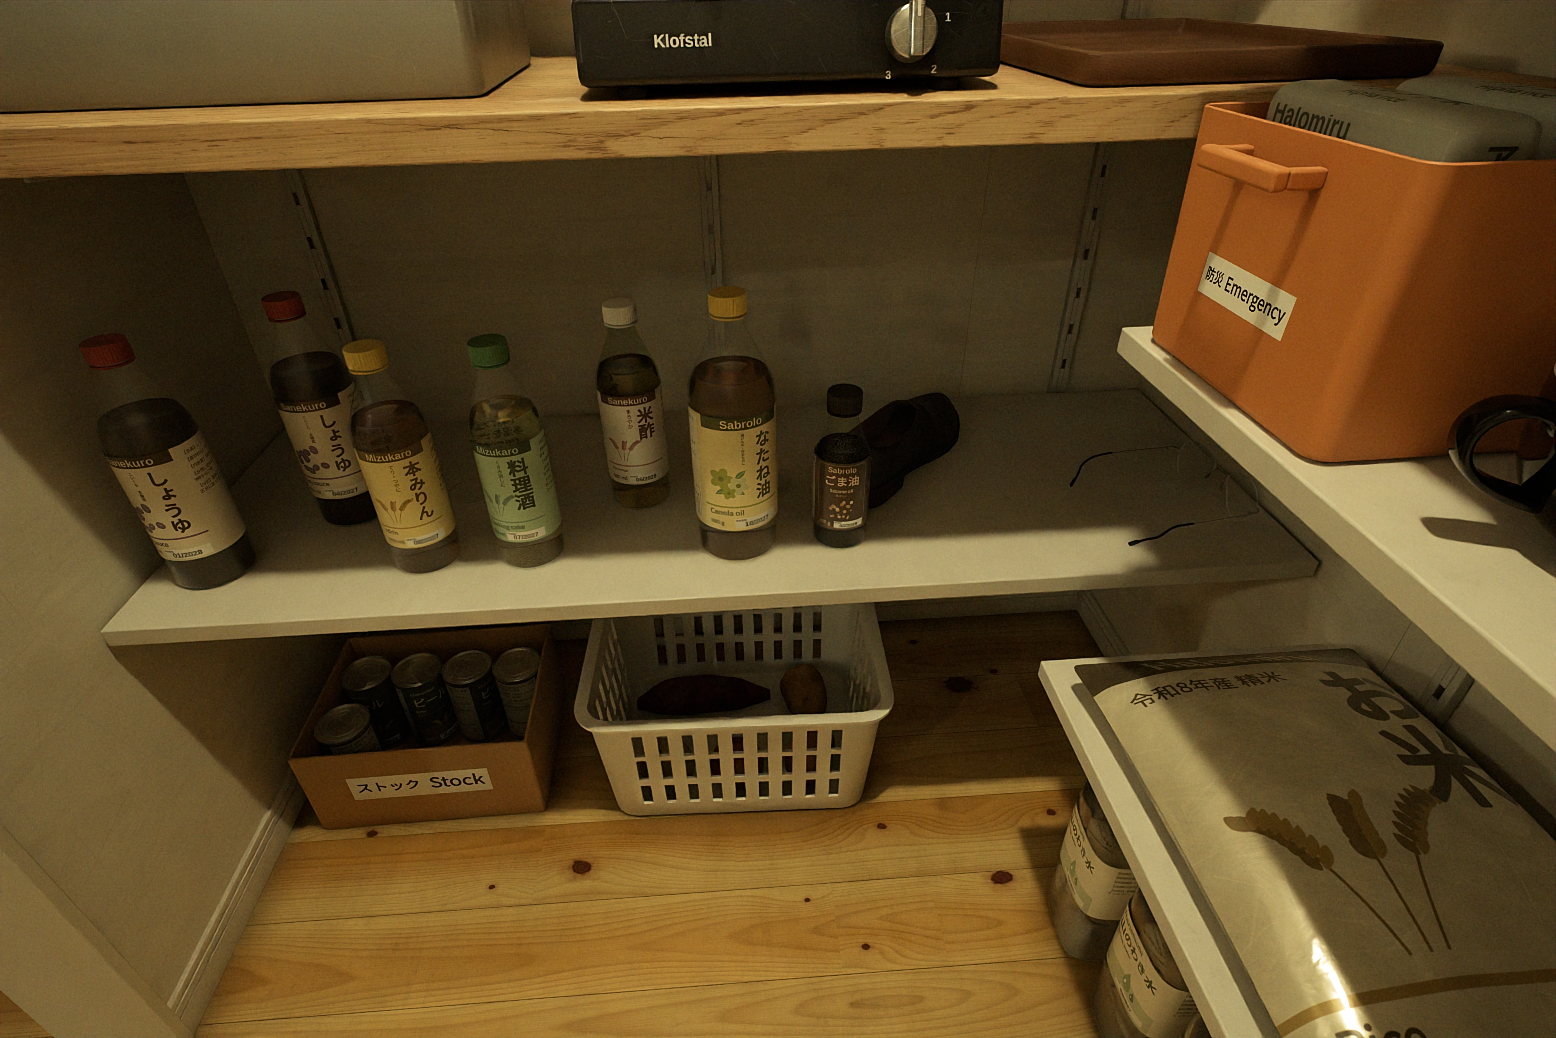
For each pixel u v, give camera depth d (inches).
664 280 40.34
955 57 21.56
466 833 41.24
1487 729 25.29
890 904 37.70
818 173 37.96
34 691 27.13
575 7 20.65
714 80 21.47
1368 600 29.75
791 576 31.69
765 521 31.71
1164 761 24.47
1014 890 38.15
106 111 21.89
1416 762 22.74
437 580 31.90
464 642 46.23
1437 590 13.42
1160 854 24.11
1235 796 22.43
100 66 21.34
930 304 41.96
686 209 38.49
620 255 39.50
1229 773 23.00
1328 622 31.81
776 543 33.53
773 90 22.93
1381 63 22.18
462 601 30.80
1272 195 17.08
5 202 27.02
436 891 38.66
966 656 51.11
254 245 38.11
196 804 34.86
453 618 30.52
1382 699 25.18
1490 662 12.47
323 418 32.14
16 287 27.27
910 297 41.68
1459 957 18.49
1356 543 15.01
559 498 36.72
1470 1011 17.81
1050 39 33.26
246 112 21.19
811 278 40.77
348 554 33.46
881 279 41.04
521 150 20.86
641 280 40.26
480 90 22.72
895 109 20.90
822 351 43.05
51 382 28.49
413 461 29.51
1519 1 23.10
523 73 28.19
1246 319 18.17
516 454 29.33
